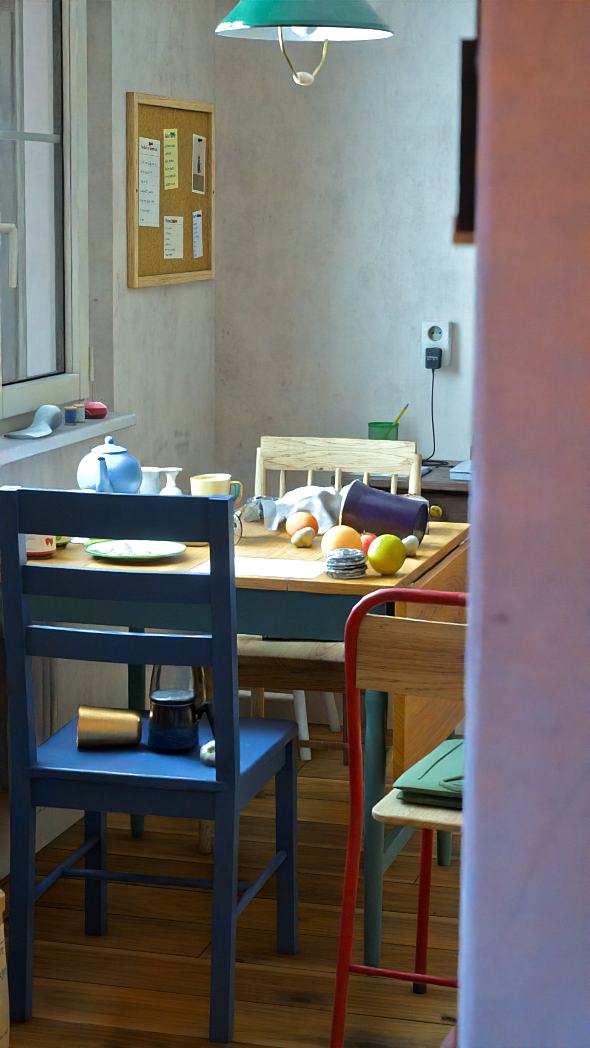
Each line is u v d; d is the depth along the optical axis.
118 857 4.532
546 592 1.202
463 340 5.431
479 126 1.179
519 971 1.241
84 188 4.729
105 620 3.894
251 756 3.663
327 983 3.816
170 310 5.250
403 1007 3.706
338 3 3.851
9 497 3.470
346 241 5.476
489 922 1.242
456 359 5.443
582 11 1.148
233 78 5.494
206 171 5.437
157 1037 3.565
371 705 3.767
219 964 3.532
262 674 4.487
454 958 3.947
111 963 3.907
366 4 3.910
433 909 4.217
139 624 3.877
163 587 3.447
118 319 4.891
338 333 5.519
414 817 3.310
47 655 3.534
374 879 3.819
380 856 3.816
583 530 1.191
